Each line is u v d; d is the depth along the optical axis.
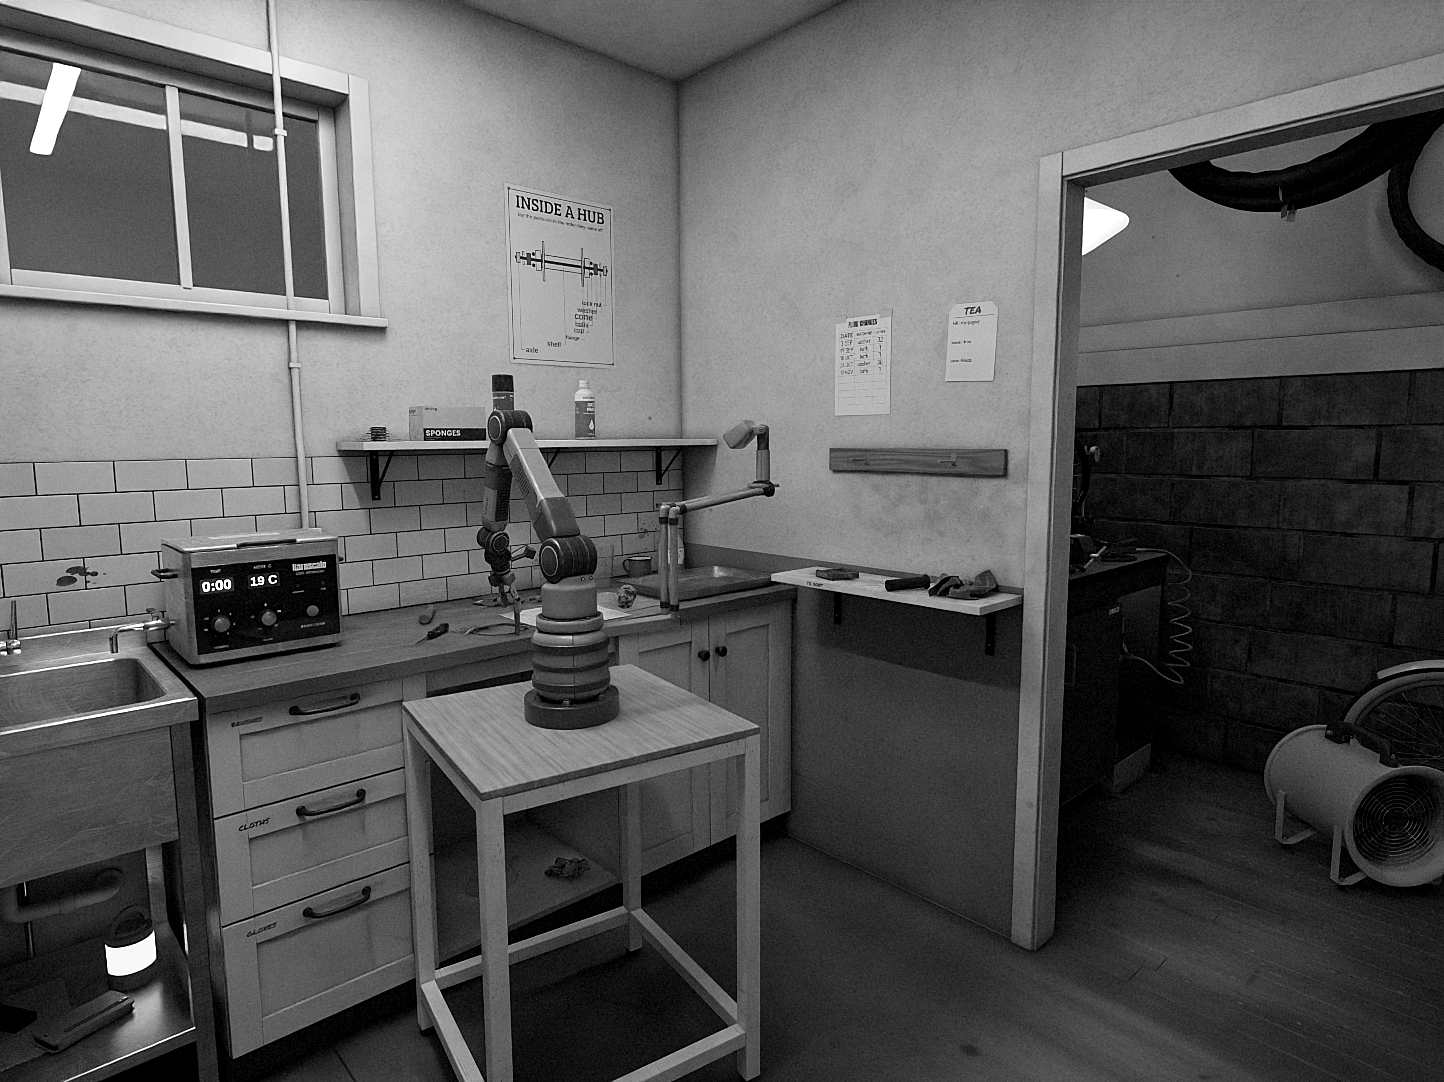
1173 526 3.637
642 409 3.078
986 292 2.240
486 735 1.692
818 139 2.614
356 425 2.395
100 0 1.932
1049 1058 1.897
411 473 2.505
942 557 2.408
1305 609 3.305
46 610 1.948
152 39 1.994
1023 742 2.253
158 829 1.642
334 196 2.409
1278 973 2.190
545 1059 1.904
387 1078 1.850
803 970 2.215
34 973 1.907
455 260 2.553
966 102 2.238
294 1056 1.910
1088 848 2.859
